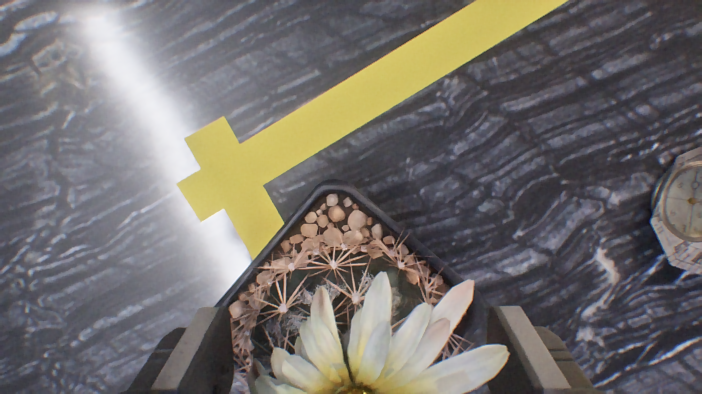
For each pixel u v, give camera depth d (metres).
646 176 0.248
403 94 0.237
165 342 0.130
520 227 0.247
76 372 0.244
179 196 0.237
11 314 0.239
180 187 0.236
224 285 0.243
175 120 0.233
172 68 0.230
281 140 0.236
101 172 0.234
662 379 0.260
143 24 0.228
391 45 0.234
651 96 0.243
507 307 0.136
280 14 0.230
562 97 0.241
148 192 0.236
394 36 0.234
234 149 0.236
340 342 0.141
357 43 0.233
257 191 0.238
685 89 0.244
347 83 0.235
